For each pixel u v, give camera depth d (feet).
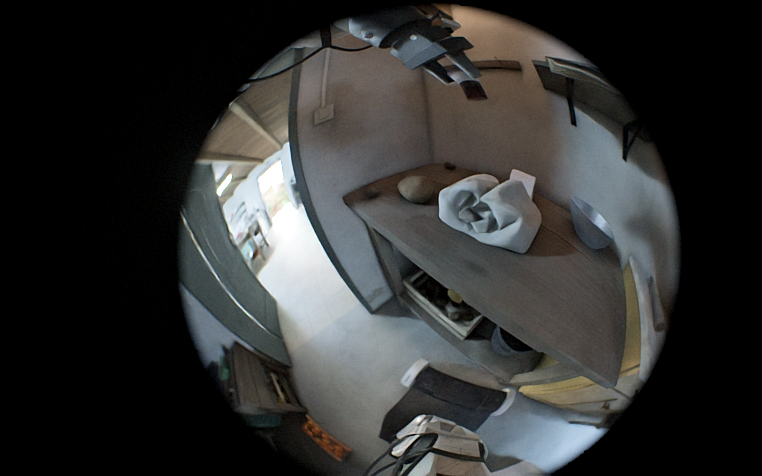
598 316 0.344
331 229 1.865
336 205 1.755
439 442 0.267
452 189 0.843
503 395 1.290
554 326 0.447
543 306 0.535
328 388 1.687
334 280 4.052
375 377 2.188
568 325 0.418
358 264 2.511
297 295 3.600
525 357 1.729
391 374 2.275
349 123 1.155
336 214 1.820
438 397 1.503
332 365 2.222
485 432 0.891
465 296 0.723
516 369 1.614
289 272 4.364
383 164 1.922
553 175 1.134
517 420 0.896
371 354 2.588
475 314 2.483
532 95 0.483
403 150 1.989
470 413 1.201
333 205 1.720
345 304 3.484
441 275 0.787
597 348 0.205
